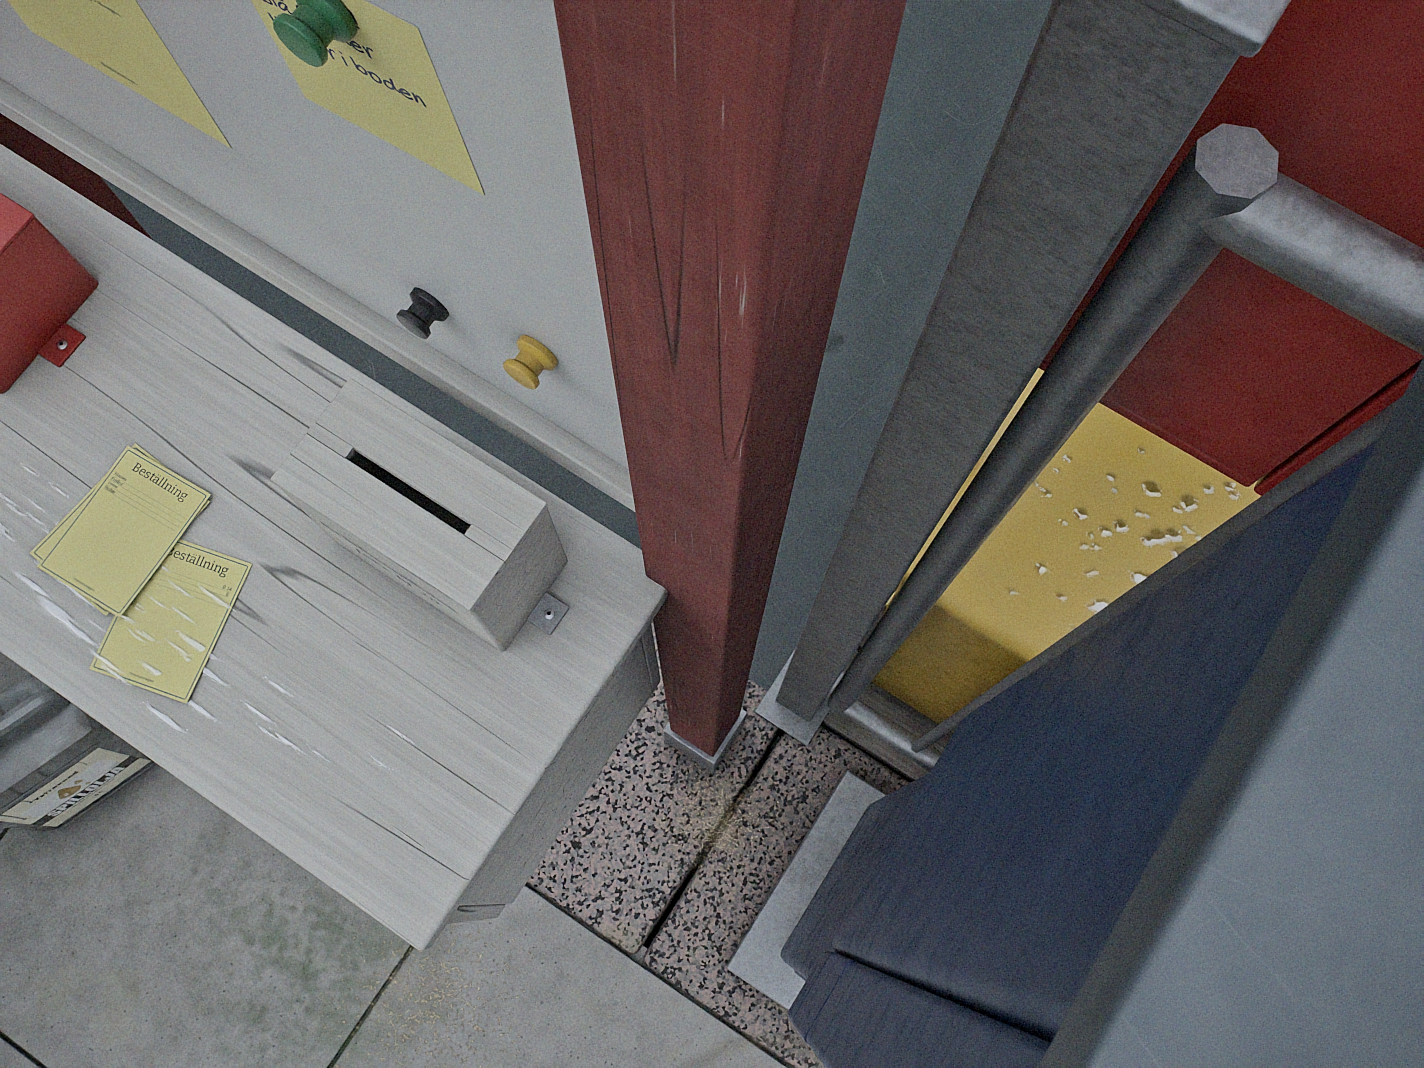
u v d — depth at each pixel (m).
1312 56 0.493
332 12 0.447
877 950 0.723
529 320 0.636
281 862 1.755
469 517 0.746
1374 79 0.485
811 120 0.322
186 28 0.563
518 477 0.896
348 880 0.818
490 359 0.741
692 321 0.437
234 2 0.506
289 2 0.475
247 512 0.888
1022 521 1.270
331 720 0.847
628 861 1.757
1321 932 0.271
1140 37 0.388
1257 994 0.269
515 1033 1.694
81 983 1.709
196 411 0.909
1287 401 0.692
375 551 0.757
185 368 0.919
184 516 0.884
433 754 0.841
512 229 0.542
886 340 2.472
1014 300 0.555
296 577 0.875
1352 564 0.294
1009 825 0.574
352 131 0.553
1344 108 0.505
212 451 0.901
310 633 0.864
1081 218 0.480
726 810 1.784
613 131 0.353
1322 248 0.450
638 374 0.518
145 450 0.901
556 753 0.844
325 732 0.845
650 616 0.872
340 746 0.842
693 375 0.482
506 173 0.495
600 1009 1.703
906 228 2.542
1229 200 0.449
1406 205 0.529
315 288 0.810
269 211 0.744
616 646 0.862
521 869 1.160
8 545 0.881
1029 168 0.472
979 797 0.698
